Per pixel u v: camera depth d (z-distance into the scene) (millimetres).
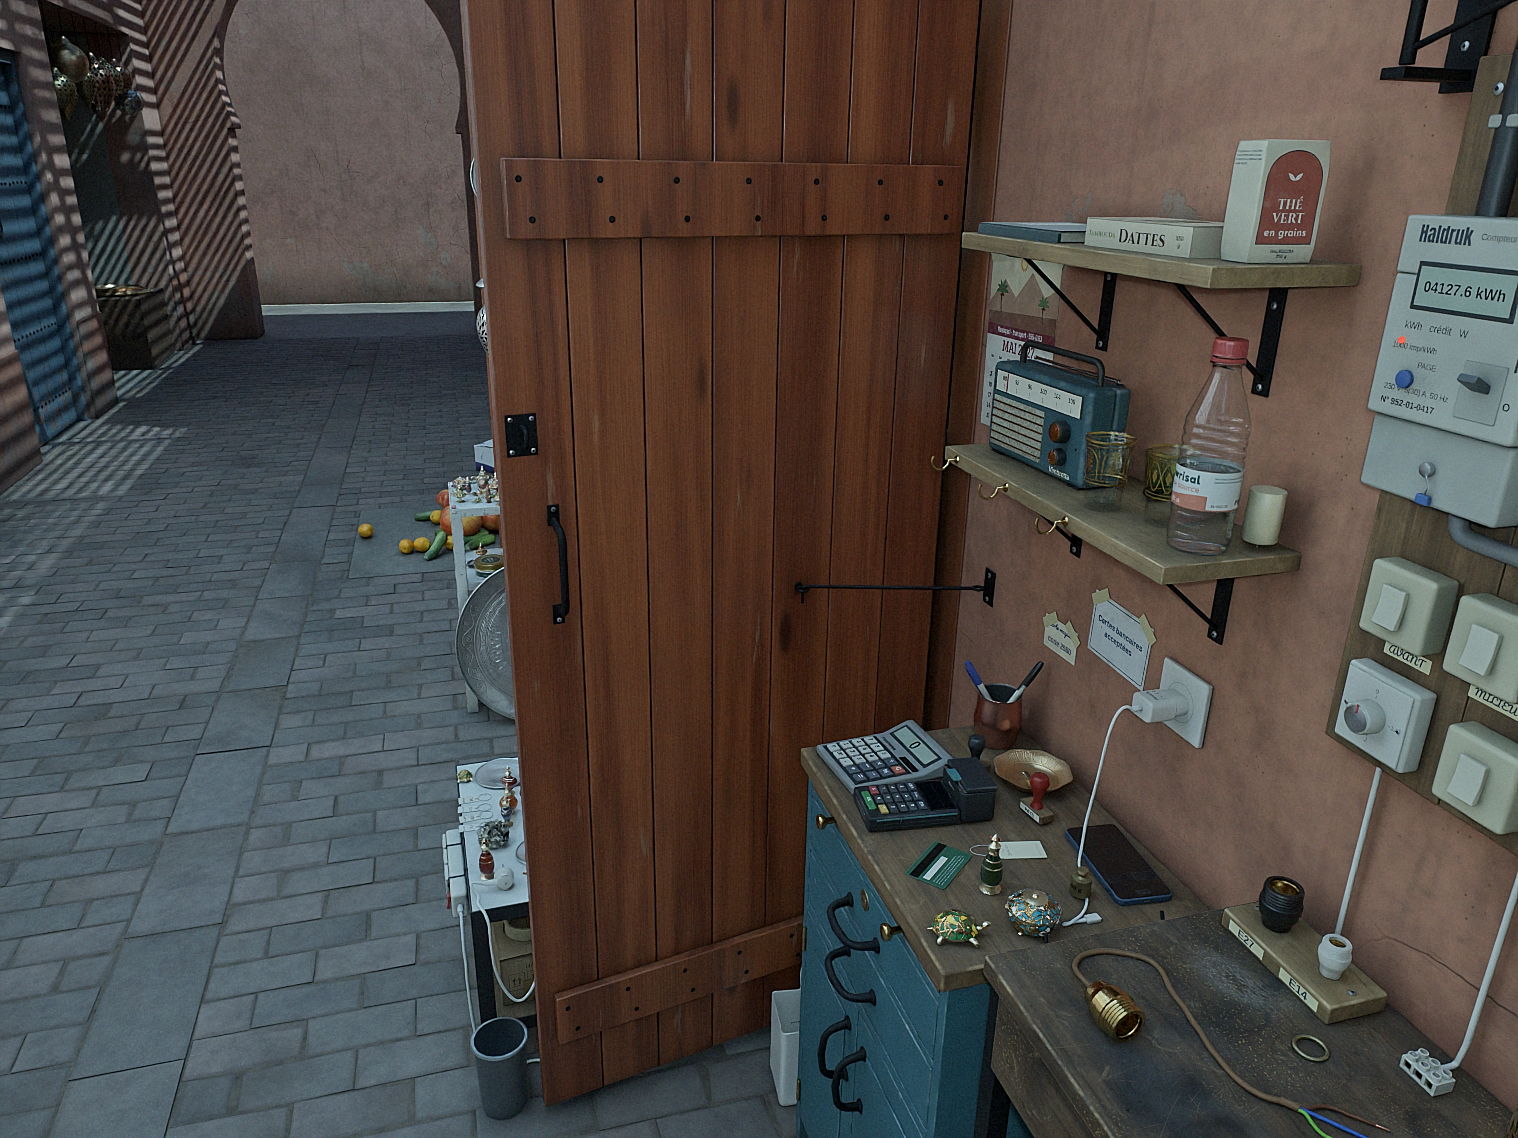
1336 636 1069
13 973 2221
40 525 4904
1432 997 995
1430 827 981
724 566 1699
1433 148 921
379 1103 1933
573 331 1468
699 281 1526
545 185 1372
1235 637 1210
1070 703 1558
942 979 1171
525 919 2096
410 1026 2105
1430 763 955
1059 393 1311
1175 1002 1036
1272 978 1069
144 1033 2075
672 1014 1963
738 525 1686
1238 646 1207
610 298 1476
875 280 1653
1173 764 1338
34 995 2168
